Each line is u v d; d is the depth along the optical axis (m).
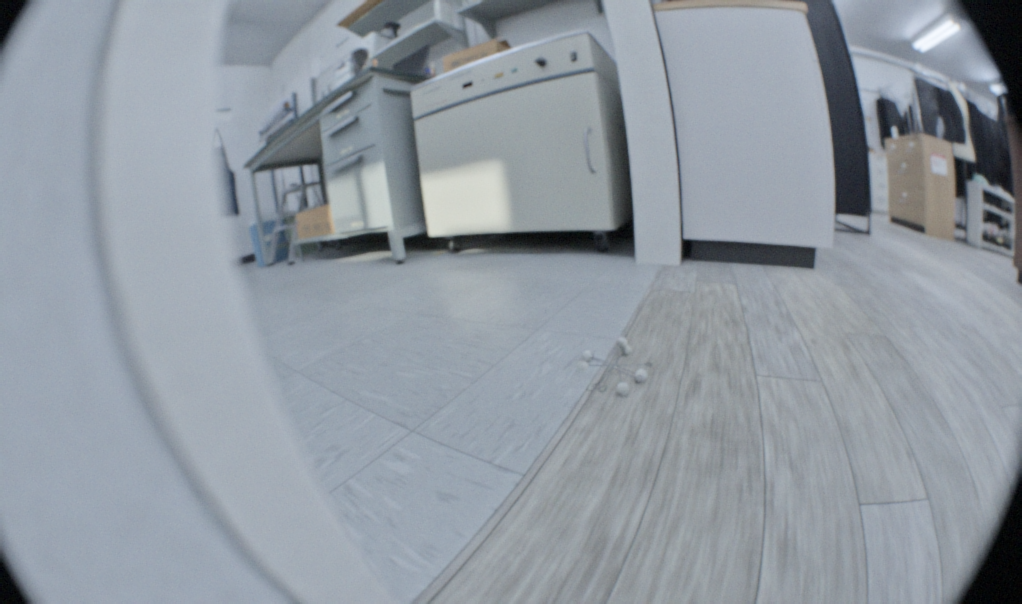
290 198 3.350
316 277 1.493
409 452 0.339
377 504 0.268
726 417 0.307
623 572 0.179
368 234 2.690
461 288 0.954
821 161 0.609
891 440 0.167
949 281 0.395
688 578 0.158
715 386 0.364
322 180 2.798
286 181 3.313
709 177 0.832
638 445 0.303
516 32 1.512
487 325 0.666
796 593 0.106
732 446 0.266
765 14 0.528
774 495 0.194
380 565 0.205
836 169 1.196
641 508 0.231
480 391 0.444
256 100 2.953
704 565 0.163
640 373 0.401
